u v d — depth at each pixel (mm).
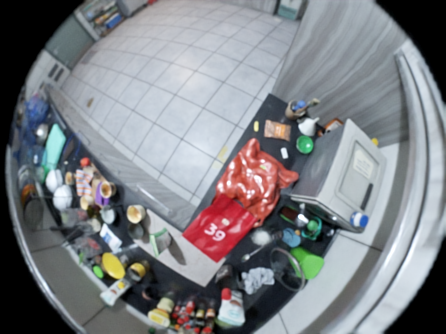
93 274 550
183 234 692
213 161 1541
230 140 1558
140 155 1546
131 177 997
